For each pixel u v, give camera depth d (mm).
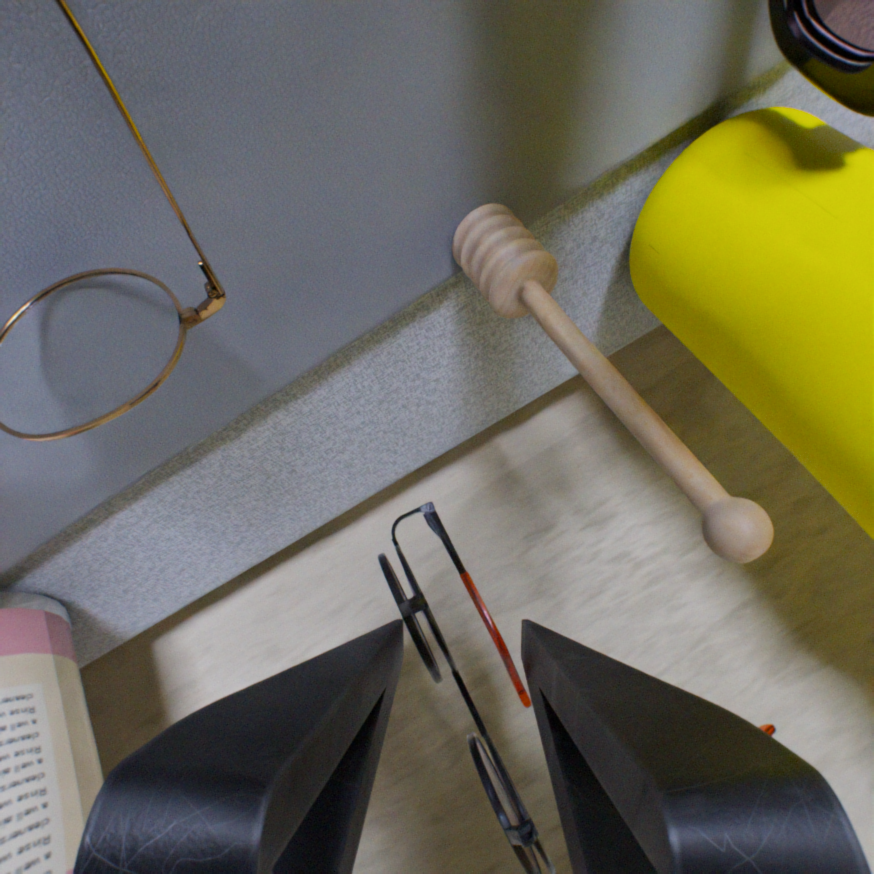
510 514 279
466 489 290
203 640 291
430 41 124
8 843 156
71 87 103
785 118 166
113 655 300
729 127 170
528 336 223
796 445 163
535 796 225
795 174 155
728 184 164
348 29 116
